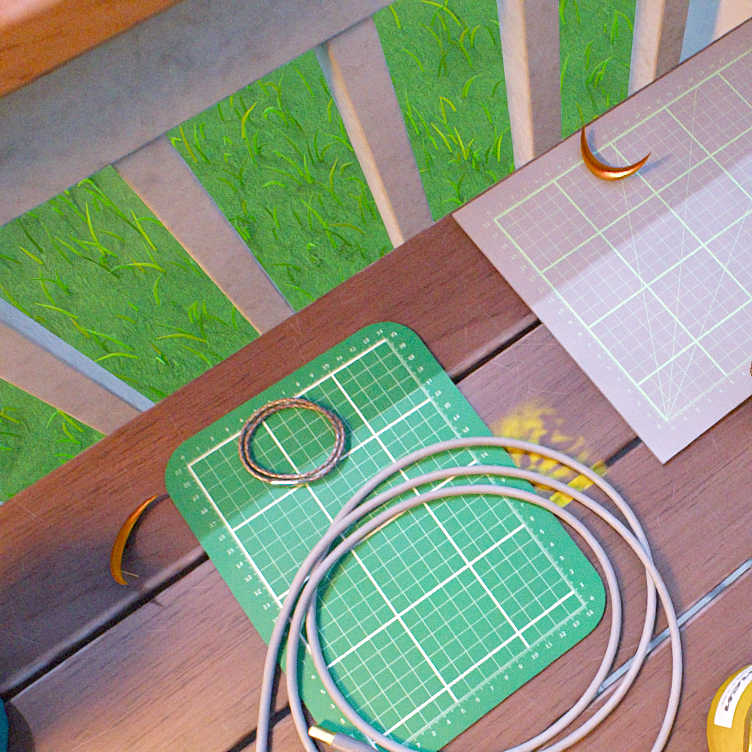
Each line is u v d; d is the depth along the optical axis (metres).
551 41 0.474
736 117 0.473
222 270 0.444
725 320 0.437
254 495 0.399
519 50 0.471
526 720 0.379
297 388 0.415
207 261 0.431
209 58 0.335
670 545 0.406
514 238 0.444
